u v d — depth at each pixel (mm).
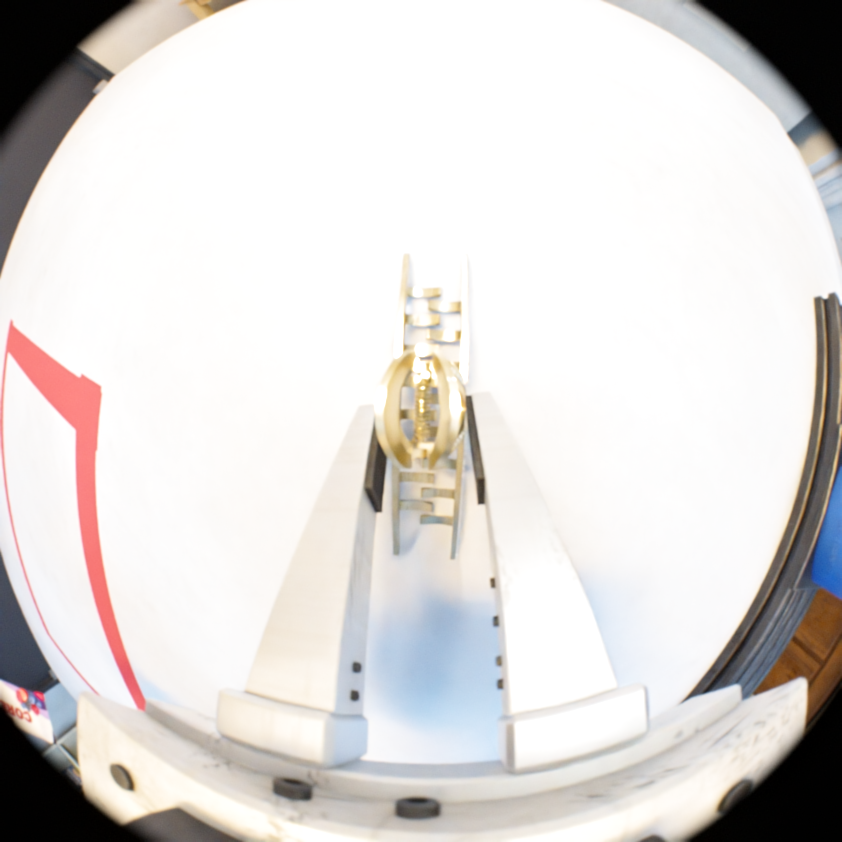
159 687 165
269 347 132
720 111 86
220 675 150
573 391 121
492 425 91
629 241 113
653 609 120
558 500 123
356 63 119
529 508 69
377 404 73
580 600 51
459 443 103
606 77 102
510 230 119
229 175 130
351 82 120
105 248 144
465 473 127
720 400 112
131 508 148
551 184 116
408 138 121
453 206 121
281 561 137
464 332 111
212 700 155
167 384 139
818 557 66
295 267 129
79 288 149
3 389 186
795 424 103
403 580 131
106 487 150
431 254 123
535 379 122
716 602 115
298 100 124
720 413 112
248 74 126
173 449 141
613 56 97
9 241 185
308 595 60
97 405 148
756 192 94
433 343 125
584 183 114
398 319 113
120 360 143
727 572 114
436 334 120
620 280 115
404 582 131
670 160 105
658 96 98
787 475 106
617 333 117
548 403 122
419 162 121
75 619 183
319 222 127
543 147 114
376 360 128
